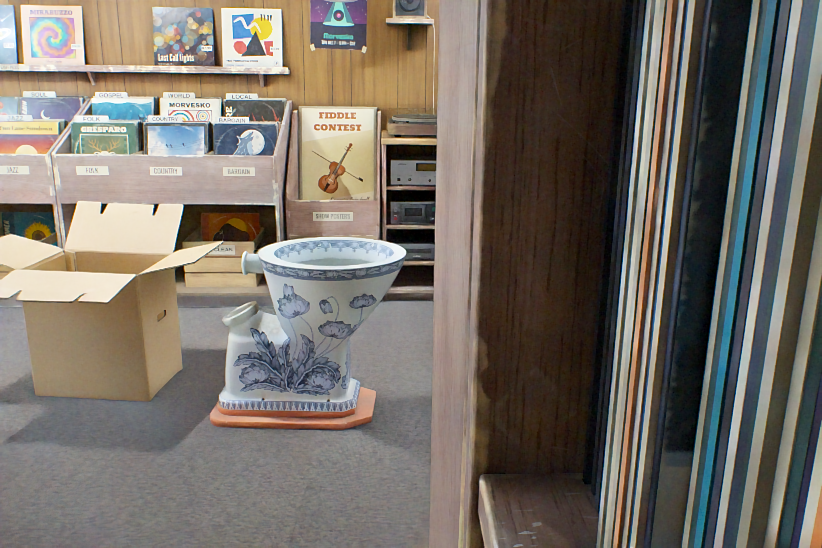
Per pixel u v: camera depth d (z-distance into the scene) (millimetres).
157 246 2943
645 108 220
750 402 165
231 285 3857
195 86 4064
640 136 222
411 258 3885
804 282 133
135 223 2990
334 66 4059
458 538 374
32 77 4021
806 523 131
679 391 200
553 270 297
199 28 3961
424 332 3513
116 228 2986
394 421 2649
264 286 3883
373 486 2246
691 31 178
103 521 2059
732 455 173
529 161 284
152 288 2752
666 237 194
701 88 178
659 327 199
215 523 2058
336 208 3772
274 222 4276
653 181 206
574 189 288
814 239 131
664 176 201
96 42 3982
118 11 3943
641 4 243
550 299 300
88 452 2415
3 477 2266
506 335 304
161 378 2860
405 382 2969
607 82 277
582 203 290
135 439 2501
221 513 2103
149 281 2725
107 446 2454
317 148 4109
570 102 279
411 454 2430
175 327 2973
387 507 2142
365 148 4118
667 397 200
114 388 2765
